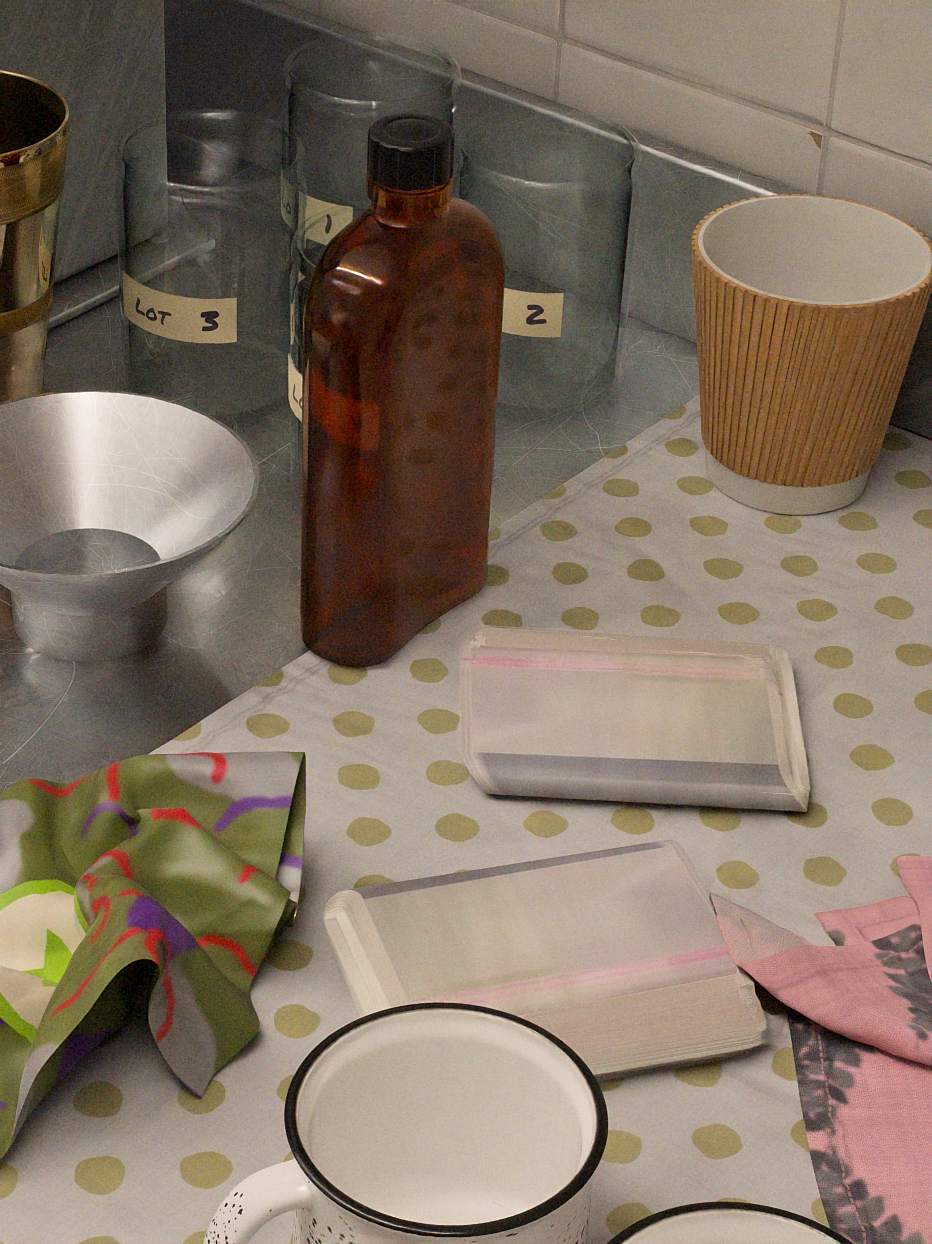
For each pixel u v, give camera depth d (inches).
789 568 45.82
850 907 38.81
